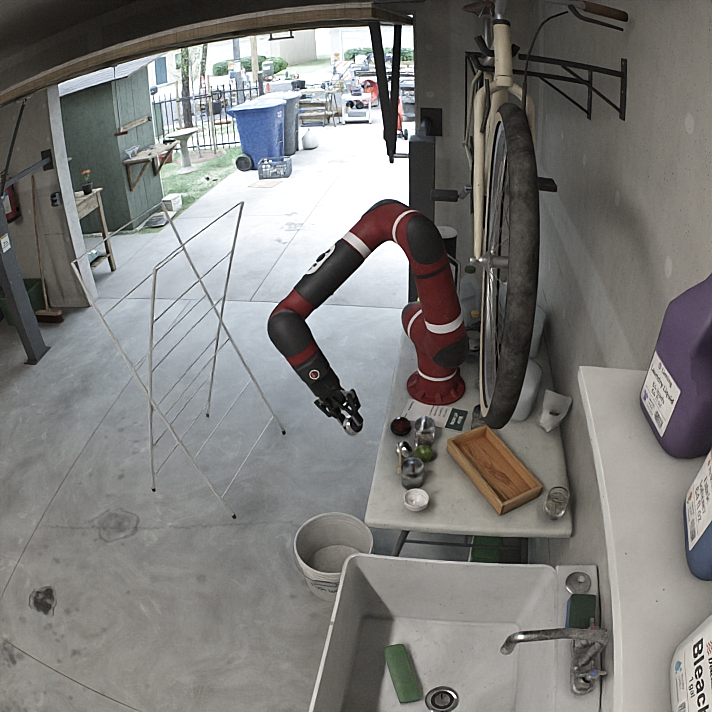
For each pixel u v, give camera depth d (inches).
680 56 25.84
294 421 113.50
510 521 56.24
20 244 147.74
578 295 65.24
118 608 74.65
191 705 61.14
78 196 157.96
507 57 36.45
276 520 92.25
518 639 32.00
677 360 19.53
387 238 54.03
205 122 451.56
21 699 53.62
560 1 32.19
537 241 28.09
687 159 28.99
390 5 93.48
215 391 122.26
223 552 86.21
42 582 76.40
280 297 156.65
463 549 85.86
